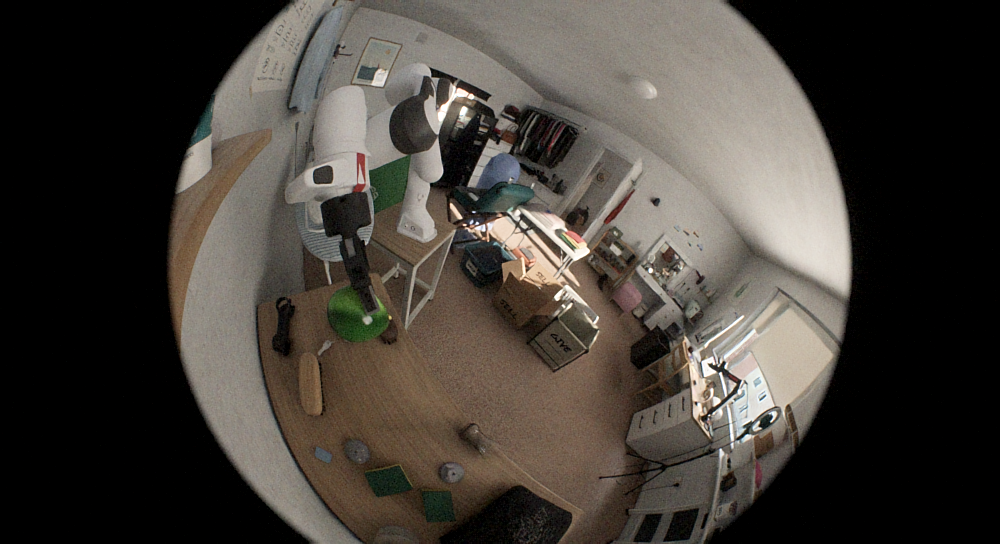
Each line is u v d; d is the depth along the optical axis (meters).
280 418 0.105
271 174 0.322
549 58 1.409
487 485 0.233
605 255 3.465
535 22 0.764
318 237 0.404
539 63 1.656
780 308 0.604
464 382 1.125
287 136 0.405
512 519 0.146
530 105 3.324
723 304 1.830
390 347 0.390
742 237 1.609
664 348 1.714
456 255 2.033
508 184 1.534
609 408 1.384
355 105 0.151
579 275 3.081
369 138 0.210
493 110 2.692
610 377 1.703
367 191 0.676
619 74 1.049
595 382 1.579
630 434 1.130
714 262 2.118
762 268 1.169
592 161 3.183
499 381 1.241
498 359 1.378
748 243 1.495
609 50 0.772
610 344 2.125
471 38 1.375
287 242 0.624
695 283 2.412
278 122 0.242
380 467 0.176
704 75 0.349
